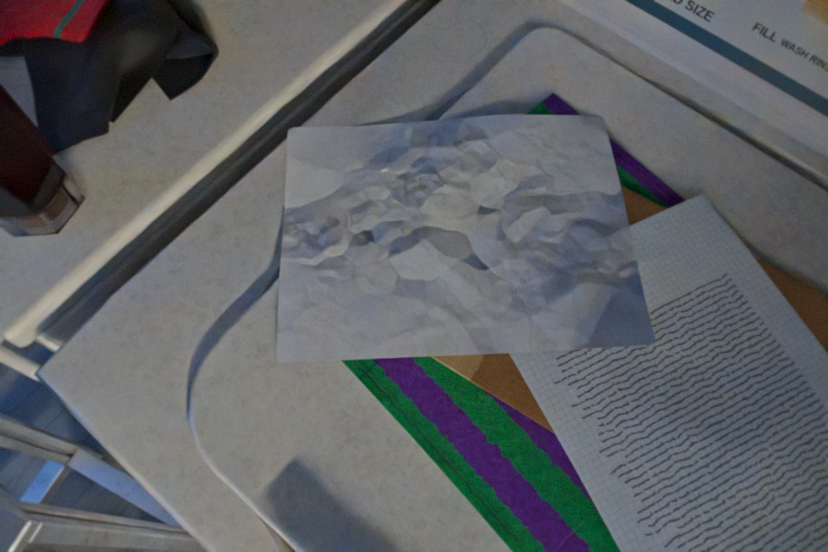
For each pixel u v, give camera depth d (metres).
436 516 0.426
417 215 0.514
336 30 0.609
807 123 0.548
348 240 0.507
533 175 0.531
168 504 0.433
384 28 0.642
